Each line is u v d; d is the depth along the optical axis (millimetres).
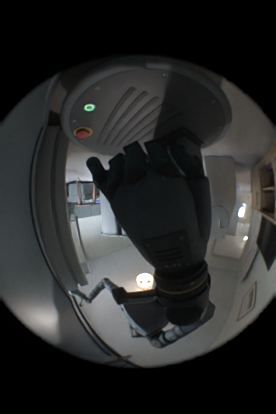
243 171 852
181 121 147
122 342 454
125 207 66
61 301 145
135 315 253
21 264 65
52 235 298
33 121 65
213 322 481
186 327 131
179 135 194
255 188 605
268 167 247
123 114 134
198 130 167
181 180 57
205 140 206
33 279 80
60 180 307
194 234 64
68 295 240
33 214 185
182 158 64
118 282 1994
